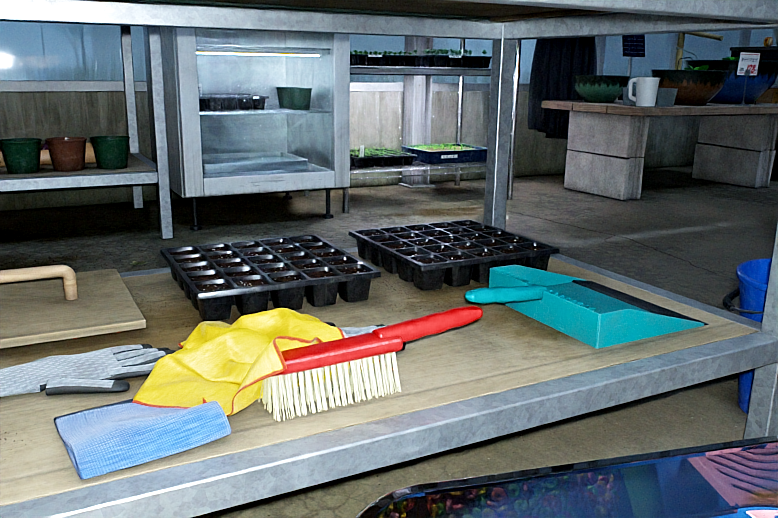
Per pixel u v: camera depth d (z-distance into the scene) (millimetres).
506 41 1465
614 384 842
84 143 2288
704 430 1141
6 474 628
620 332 949
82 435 667
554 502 669
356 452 693
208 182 2395
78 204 2879
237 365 804
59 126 2782
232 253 1208
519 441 1099
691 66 3295
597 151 3278
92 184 2214
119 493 603
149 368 829
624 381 849
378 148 3441
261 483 652
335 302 1089
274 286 1021
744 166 3621
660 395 1263
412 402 777
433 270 1153
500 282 1109
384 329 800
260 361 728
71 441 662
